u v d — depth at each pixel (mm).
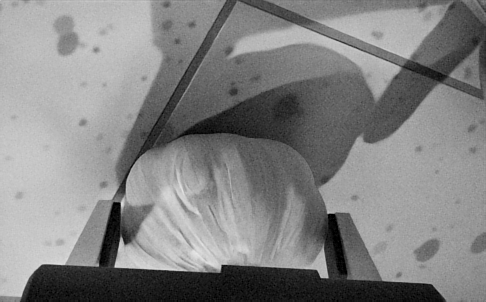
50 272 145
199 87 268
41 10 245
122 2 249
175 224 249
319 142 289
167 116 271
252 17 261
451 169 308
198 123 275
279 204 252
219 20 259
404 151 299
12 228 278
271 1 260
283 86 275
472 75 290
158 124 272
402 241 319
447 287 336
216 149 254
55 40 250
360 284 149
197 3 254
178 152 253
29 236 281
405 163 302
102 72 258
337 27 269
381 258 321
